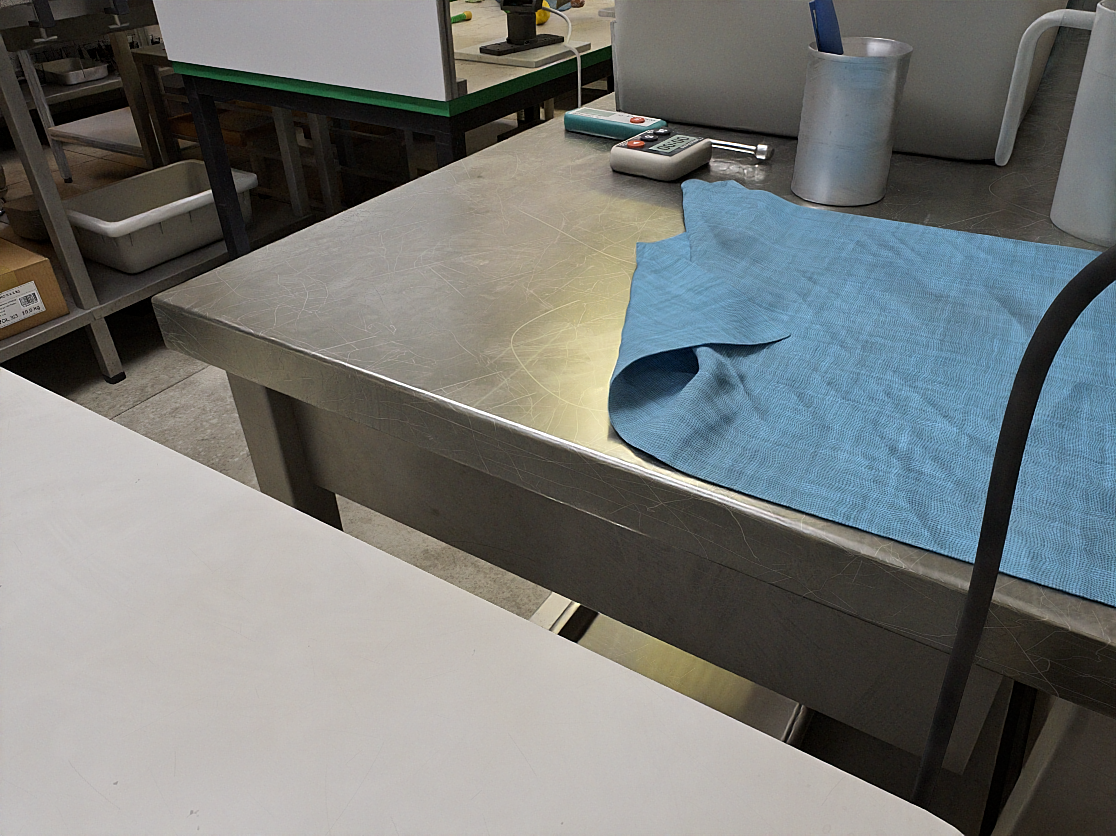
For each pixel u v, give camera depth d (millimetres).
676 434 393
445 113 1530
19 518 354
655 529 396
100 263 2235
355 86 1614
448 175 740
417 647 291
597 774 250
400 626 300
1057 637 308
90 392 2091
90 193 2263
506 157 779
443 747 259
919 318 496
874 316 499
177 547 337
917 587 331
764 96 795
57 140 3379
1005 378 439
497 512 523
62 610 310
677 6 792
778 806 240
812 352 466
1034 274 540
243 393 583
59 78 3917
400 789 247
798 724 934
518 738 261
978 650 330
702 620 469
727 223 601
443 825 238
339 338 496
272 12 1643
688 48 808
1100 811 361
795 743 914
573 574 512
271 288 555
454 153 1584
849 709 440
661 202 670
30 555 335
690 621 475
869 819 236
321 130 2401
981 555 270
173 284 2170
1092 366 446
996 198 660
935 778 333
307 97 1726
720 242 568
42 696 278
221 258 2272
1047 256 562
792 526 352
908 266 556
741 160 754
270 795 247
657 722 264
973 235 597
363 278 565
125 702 275
